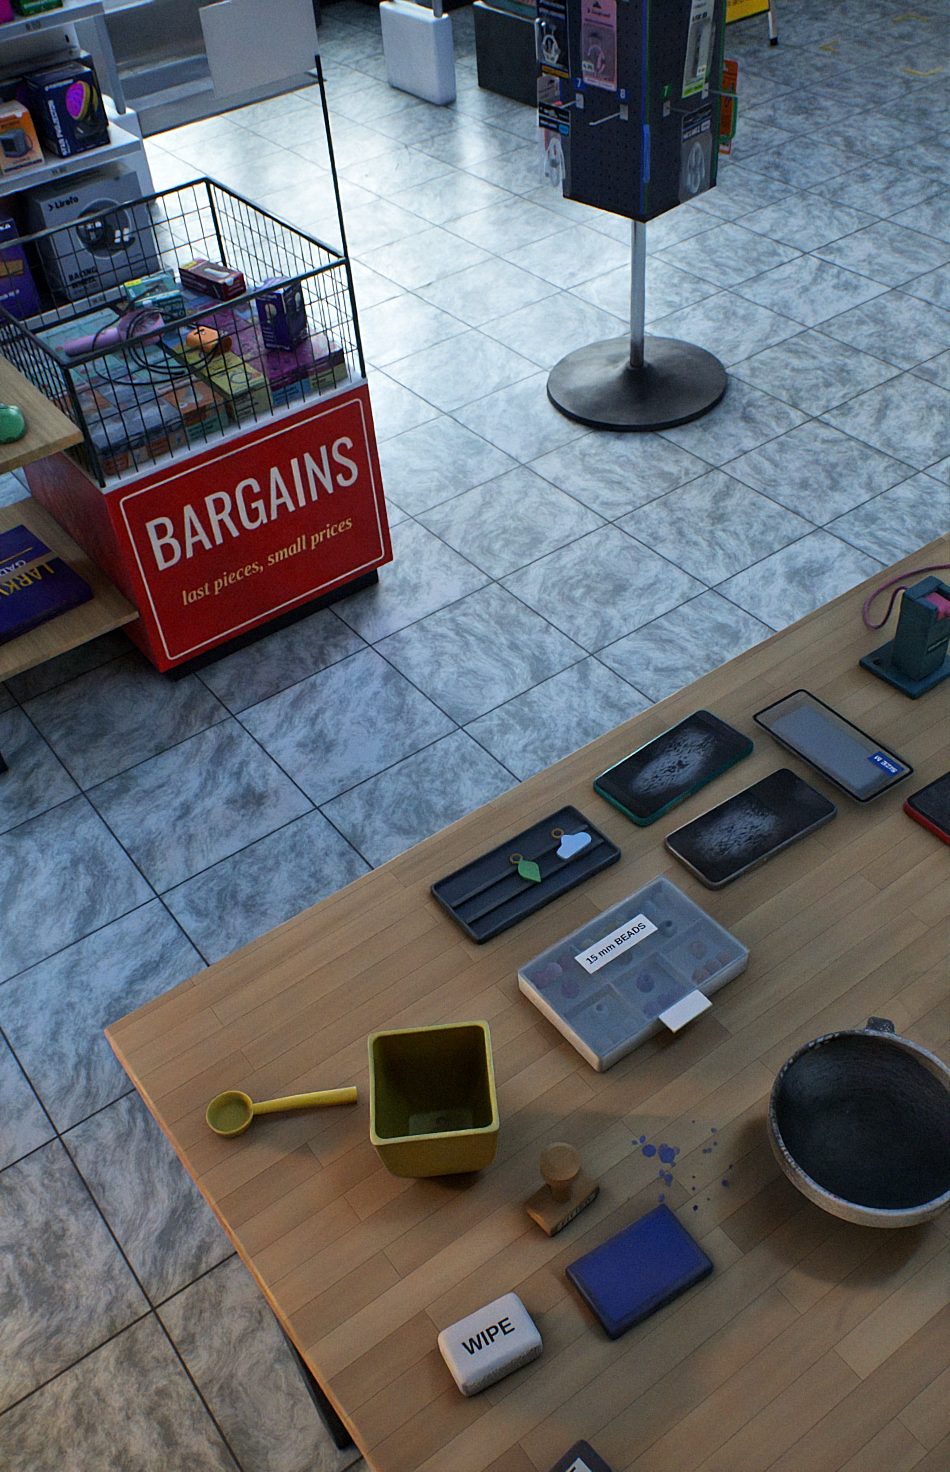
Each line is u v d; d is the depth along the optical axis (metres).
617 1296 0.856
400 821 2.401
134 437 2.371
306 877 2.323
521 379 3.523
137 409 2.431
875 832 1.136
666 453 3.207
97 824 2.458
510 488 3.153
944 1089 0.893
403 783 2.471
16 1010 2.166
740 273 3.864
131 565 2.480
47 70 3.525
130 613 2.558
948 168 4.280
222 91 2.103
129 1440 1.670
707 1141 0.942
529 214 4.290
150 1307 1.791
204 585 2.607
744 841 1.129
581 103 2.916
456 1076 0.959
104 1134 1.987
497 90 5.120
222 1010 1.058
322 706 2.645
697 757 1.206
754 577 2.831
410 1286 0.884
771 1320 0.849
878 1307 0.850
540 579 2.887
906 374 3.381
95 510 2.471
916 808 1.138
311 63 2.166
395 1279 0.888
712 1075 0.980
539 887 1.117
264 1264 0.903
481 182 4.514
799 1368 0.827
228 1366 1.726
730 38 5.381
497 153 4.692
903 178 4.252
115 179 3.669
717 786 1.190
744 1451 0.795
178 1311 1.784
